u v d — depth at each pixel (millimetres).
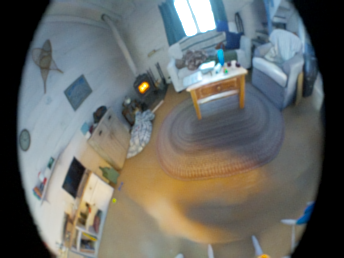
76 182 907
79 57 1195
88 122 1479
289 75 391
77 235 543
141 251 663
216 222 610
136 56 2811
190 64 1810
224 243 454
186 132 1466
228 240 453
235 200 630
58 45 574
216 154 1011
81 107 1337
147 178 1311
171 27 2034
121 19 1947
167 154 1396
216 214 655
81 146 1265
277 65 590
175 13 1831
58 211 448
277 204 321
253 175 640
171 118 1891
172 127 1710
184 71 1983
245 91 1276
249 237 356
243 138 910
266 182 510
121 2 1439
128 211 1080
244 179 682
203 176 946
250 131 893
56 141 746
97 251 673
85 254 436
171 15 1849
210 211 701
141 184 1292
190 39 1969
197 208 780
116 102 2297
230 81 980
